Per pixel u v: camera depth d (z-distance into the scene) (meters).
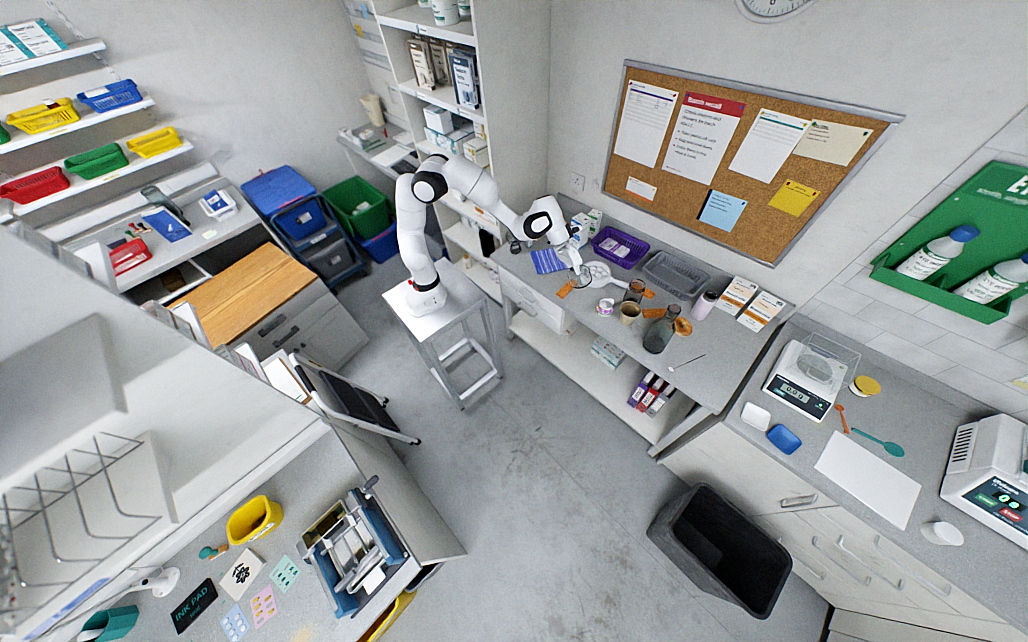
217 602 0.986
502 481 1.947
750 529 1.362
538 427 2.118
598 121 1.482
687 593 1.590
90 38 1.737
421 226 1.233
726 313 1.450
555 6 1.311
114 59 1.824
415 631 1.586
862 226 1.045
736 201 1.256
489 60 1.259
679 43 1.096
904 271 0.973
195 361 0.823
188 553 1.068
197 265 2.140
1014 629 0.873
